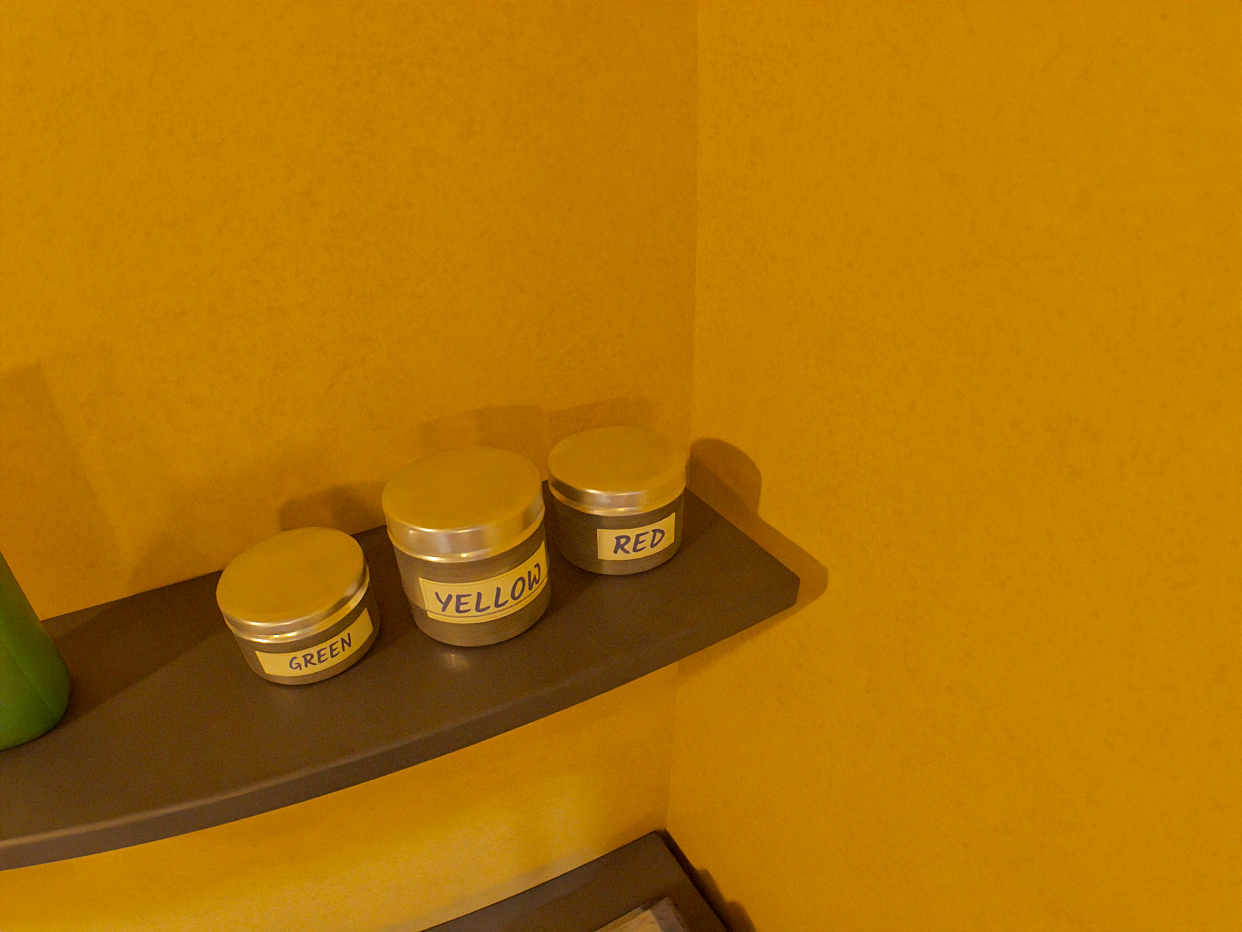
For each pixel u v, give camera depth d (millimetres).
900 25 263
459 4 322
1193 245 175
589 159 408
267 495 393
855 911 478
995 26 218
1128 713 236
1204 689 197
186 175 290
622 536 375
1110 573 241
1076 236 222
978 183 259
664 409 532
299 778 257
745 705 584
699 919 729
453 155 364
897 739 399
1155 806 219
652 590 379
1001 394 280
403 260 378
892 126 291
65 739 249
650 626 351
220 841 486
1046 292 244
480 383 441
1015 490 284
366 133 333
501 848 701
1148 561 221
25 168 236
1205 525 194
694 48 405
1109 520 238
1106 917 241
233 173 304
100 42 230
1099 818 251
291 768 258
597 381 488
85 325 291
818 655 465
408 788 576
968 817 344
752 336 449
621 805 785
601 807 763
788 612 489
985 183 255
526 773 654
